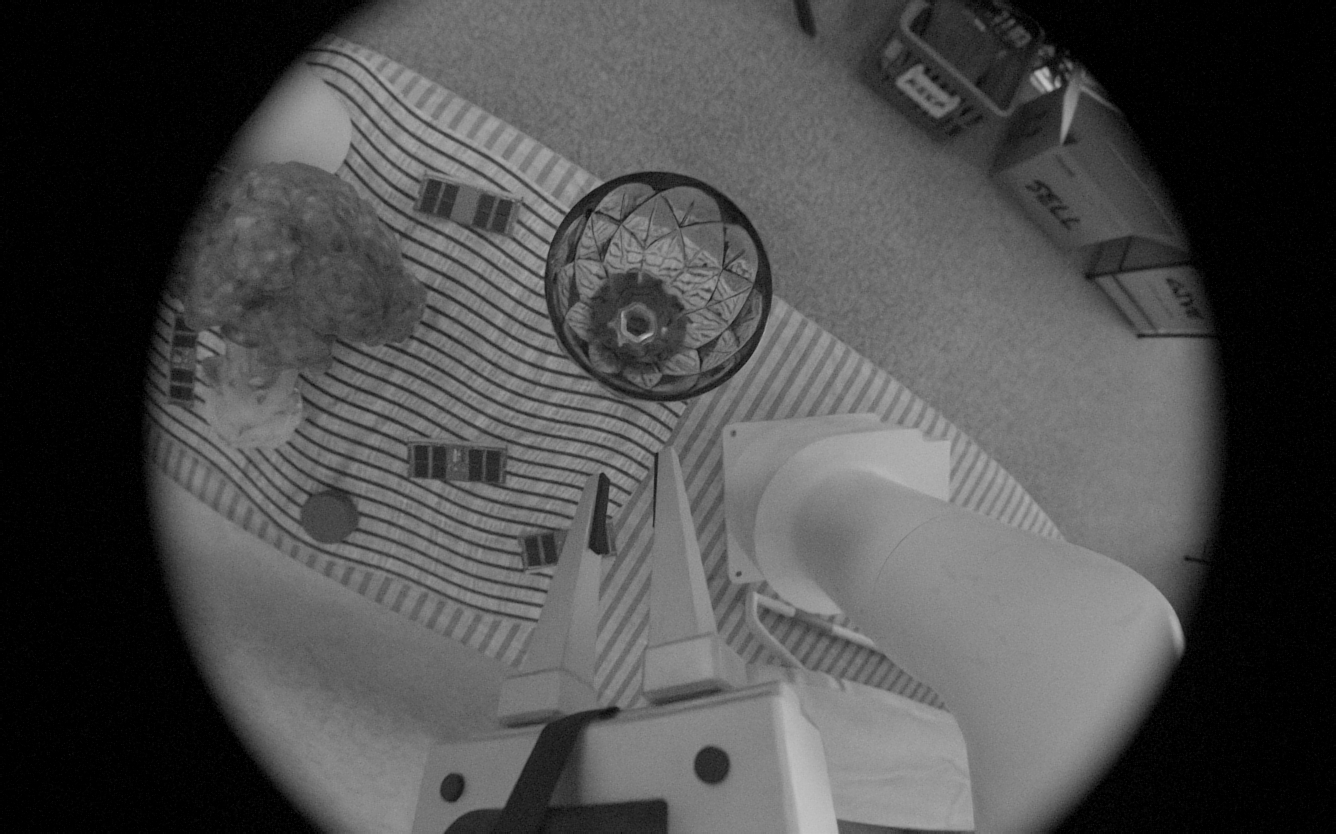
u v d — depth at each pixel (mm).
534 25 1048
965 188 1293
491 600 346
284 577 481
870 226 1260
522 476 338
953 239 1307
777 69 1160
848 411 374
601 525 153
